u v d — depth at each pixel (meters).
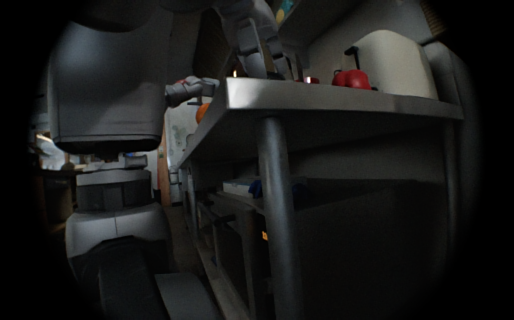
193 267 1.605
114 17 0.083
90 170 0.215
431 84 0.477
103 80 0.174
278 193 0.250
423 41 0.550
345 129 0.467
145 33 0.192
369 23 0.740
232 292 0.652
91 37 0.162
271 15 0.289
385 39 0.429
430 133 0.590
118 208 0.202
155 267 0.201
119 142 0.269
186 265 1.649
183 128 5.115
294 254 0.248
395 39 0.434
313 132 0.461
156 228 0.207
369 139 0.810
